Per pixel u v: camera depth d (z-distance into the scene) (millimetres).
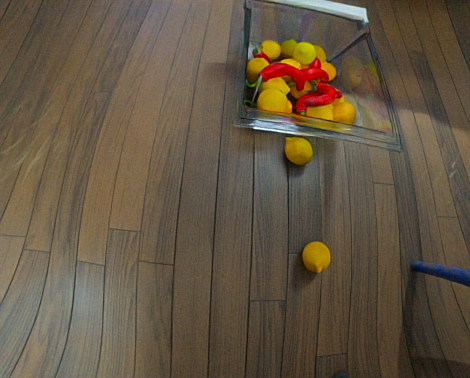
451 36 791
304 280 482
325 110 481
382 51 731
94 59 627
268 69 457
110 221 491
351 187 552
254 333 443
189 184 528
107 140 546
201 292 463
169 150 548
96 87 594
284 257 495
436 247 520
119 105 578
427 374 432
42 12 679
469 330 465
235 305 459
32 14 672
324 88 504
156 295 453
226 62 640
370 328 452
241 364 419
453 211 556
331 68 581
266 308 461
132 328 425
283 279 481
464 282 373
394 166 581
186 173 535
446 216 549
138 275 462
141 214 501
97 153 535
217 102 595
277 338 441
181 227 500
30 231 464
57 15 681
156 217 502
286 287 477
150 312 441
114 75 609
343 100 560
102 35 663
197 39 666
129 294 448
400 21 803
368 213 536
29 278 433
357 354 434
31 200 486
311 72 513
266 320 453
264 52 602
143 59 631
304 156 507
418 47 761
